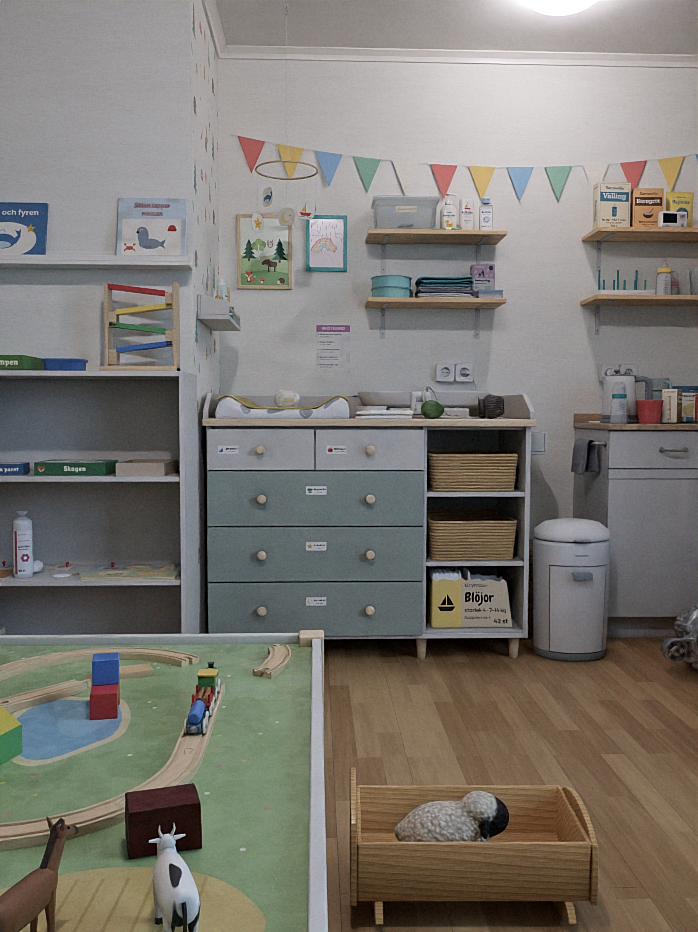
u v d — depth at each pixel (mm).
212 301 2965
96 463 2614
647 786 2072
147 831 874
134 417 2857
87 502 2869
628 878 1664
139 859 872
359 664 3063
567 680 2888
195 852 886
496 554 3103
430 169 3656
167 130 2824
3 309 2840
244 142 3609
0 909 674
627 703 2662
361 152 3639
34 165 2814
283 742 1181
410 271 3680
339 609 3047
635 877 1667
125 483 2870
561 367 3734
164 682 1440
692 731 2430
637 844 1794
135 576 2642
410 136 3643
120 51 2802
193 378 2788
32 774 1075
